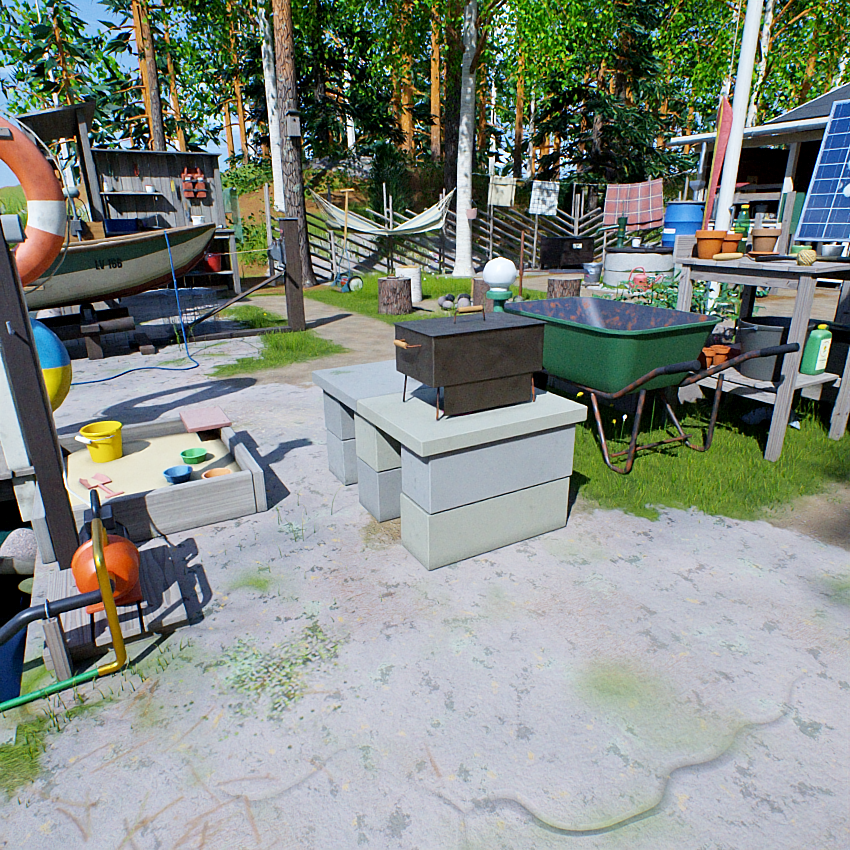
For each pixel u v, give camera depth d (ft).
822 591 5.405
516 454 5.858
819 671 4.467
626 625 4.991
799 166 33.380
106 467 7.474
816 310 20.609
